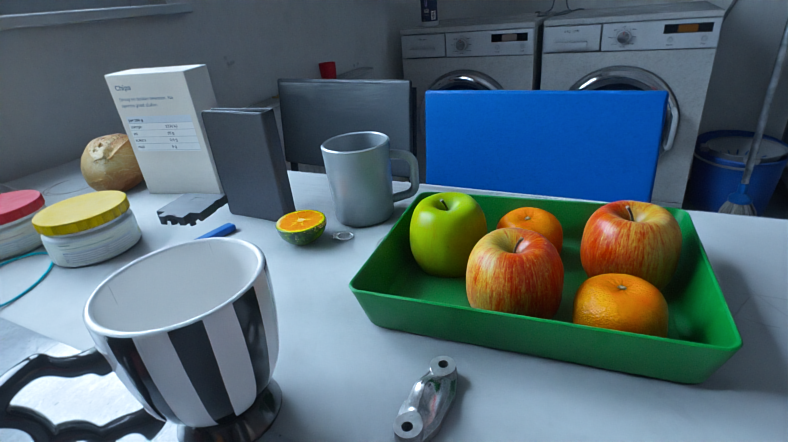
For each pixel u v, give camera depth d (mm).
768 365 295
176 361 213
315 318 381
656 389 286
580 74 1774
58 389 329
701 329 305
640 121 719
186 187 668
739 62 2005
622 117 729
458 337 331
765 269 386
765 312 339
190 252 284
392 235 416
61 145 908
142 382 219
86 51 928
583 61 1749
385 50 2060
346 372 323
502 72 1882
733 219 465
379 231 512
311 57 1587
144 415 243
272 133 504
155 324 280
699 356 263
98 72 954
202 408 234
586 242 369
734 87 2053
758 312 340
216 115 521
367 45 1914
